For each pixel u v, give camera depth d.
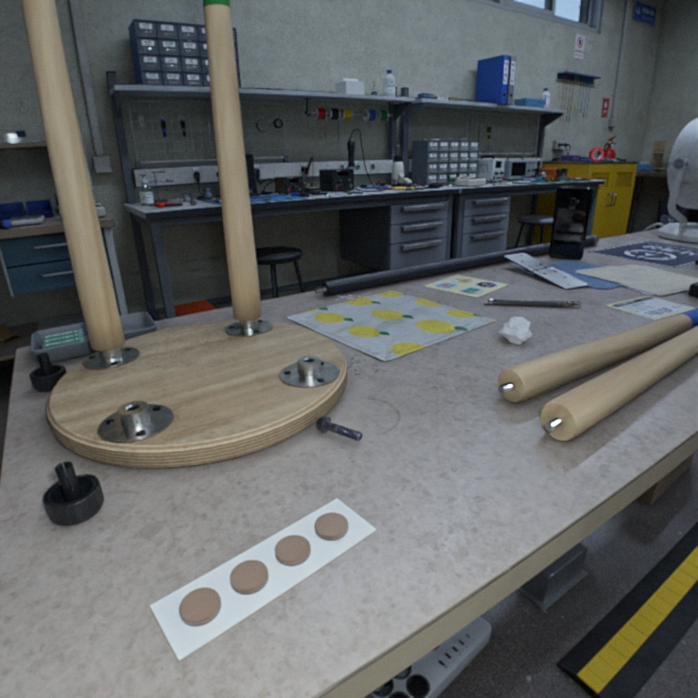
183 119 2.324
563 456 0.358
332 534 0.284
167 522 0.302
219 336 0.562
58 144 0.408
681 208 4.241
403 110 2.946
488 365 0.518
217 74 0.465
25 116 2.055
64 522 0.294
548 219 3.371
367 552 0.276
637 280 0.831
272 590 0.251
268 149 2.726
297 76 2.678
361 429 0.403
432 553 0.274
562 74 3.855
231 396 0.418
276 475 0.347
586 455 0.358
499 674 0.875
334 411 0.433
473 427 0.401
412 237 2.719
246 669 0.211
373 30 2.836
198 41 2.175
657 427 0.391
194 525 0.299
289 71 2.644
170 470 0.354
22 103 2.032
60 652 0.217
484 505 0.311
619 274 0.872
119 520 0.304
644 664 0.863
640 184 4.948
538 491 0.321
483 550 0.274
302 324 0.656
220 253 2.770
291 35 2.583
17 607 0.240
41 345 0.597
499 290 0.802
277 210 2.228
